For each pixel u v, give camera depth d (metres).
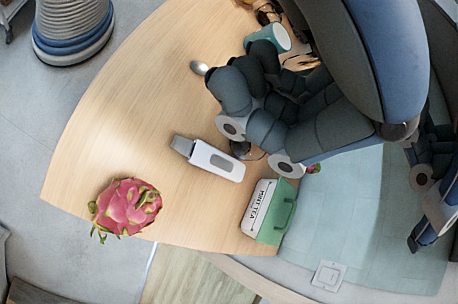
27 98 0.587
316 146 0.082
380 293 0.232
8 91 0.475
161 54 0.275
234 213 0.387
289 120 0.127
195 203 0.325
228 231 0.377
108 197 0.179
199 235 0.329
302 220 0.513
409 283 0.181
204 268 1.410
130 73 0.244
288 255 0.485
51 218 0.695
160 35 0.270
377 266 0.279
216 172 0.334
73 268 0.734
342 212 0.431
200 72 0.324
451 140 0.073
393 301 0.189
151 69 0.266
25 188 0.591
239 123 0.107
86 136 0.207
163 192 0.285
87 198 0.206
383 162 0.391
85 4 0.450
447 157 0.060
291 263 0.469
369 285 0.266
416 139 0.083
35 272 0.523
